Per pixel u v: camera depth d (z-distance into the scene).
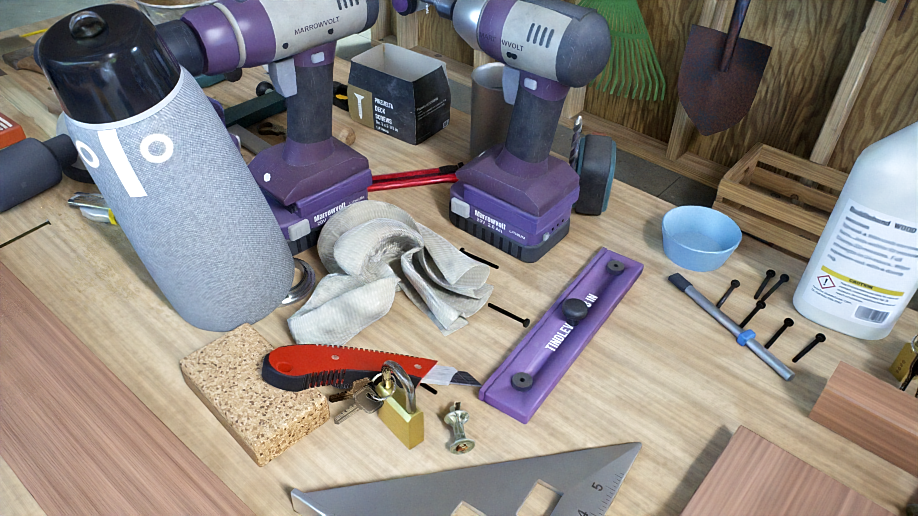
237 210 0.517
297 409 0.498
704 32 1.851
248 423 0.488
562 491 0.476
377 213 0.643
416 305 0.619
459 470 0.485
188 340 0.586
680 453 0.510
